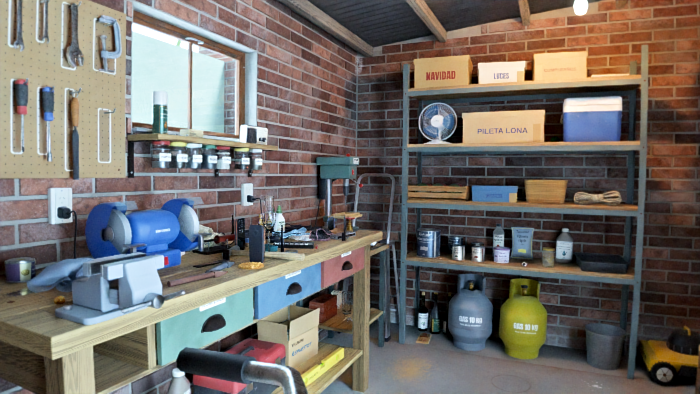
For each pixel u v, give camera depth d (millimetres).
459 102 3243
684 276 2686
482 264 2840
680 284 2700
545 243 3037
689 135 2648
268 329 2133
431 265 2978
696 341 2421
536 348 2800
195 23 1940
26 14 1266
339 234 2125
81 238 1490
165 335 1119
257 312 1492
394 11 2866
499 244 3047
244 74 2400
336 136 3272
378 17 2928
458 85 2860
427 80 2975
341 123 3345
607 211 2520
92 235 1295
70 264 1188
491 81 2825
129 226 1272
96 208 1282
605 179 2866
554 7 2942
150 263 926
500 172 3146
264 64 2429
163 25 1877
